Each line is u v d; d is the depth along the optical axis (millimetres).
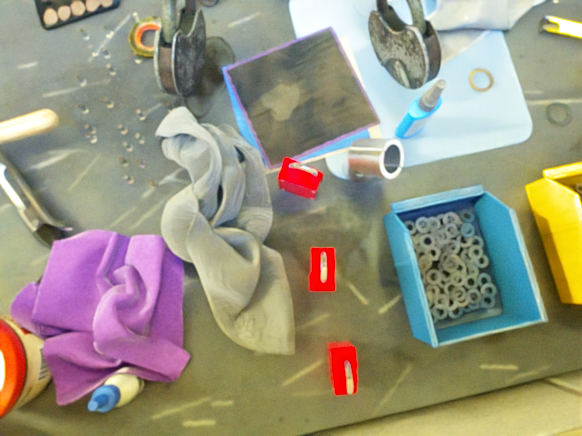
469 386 438
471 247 441
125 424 433
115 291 422
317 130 481
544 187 440
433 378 440
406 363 442
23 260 462
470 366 442
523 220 468
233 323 443
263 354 443
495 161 480
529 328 448
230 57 502
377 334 448
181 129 421
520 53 502
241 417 434
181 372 442
